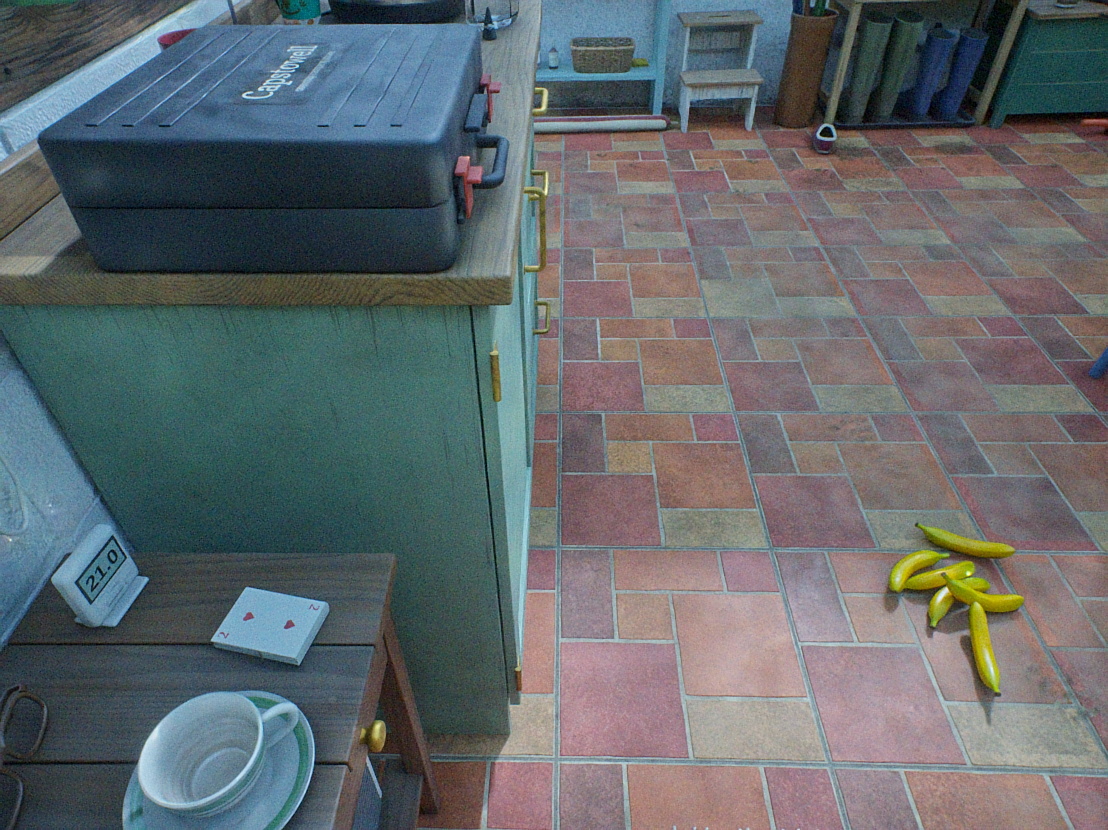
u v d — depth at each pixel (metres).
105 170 0.598
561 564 1.524
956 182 2.912
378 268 0.650
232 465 0.837
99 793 0.608
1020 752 1.220
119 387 0.765
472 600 1.000
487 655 1.090
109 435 0.810
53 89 0.822
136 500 0.880
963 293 2.293
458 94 0.673
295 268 0.652
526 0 1.466
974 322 2.171
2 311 0.706
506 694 1.165
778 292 2.320
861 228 2.637
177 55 0.762
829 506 1.633
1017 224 2.632
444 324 0.703
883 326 2.165
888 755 1.218
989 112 3.490
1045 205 2.740
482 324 0.704
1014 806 1.158
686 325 2.189
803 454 1.761
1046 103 3.260
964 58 3.184
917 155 3.126
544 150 3.259
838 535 1.570
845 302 2.268
